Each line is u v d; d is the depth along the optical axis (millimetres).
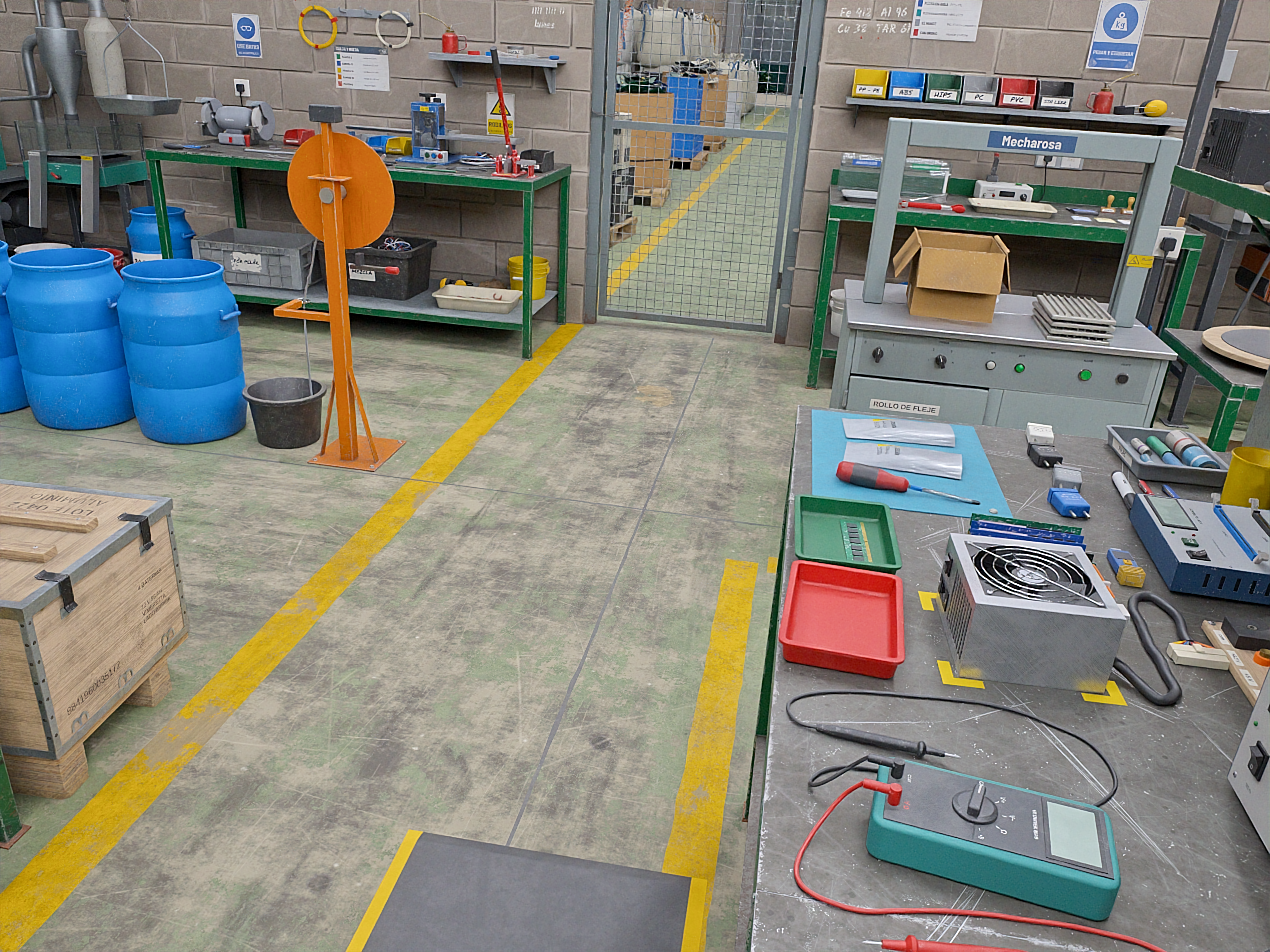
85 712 1979
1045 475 1459
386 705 2291
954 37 4566
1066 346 2721
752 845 1653
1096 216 4392
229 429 3687
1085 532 1286
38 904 1728
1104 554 1231
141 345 3452
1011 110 4467
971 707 923
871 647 1000
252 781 2038
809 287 5149
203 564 2834
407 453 3660
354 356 4699
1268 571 1115
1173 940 687
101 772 2037
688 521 3268
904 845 726
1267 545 1178
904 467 1435
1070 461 1517
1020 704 931
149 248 5140
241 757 2102
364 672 2403
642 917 1763
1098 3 4412
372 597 2722
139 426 3754
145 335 3425
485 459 3649
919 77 4636
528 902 1780
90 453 3500
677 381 4625
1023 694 946
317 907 1756
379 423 3922
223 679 2346
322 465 3517
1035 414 2831
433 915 1742
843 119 4797
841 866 733
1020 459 1512
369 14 4976
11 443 3542
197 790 2005
